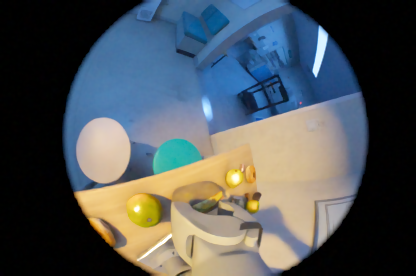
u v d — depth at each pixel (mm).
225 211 129
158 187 191
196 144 1156
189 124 1140
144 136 763
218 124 1496
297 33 1305
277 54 2417
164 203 188
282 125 686
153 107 862
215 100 1565
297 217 286
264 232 294
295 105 3730
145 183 173
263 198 586
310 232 157
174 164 498
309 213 261
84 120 338
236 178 306
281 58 2825
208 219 81
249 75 3493
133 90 715
